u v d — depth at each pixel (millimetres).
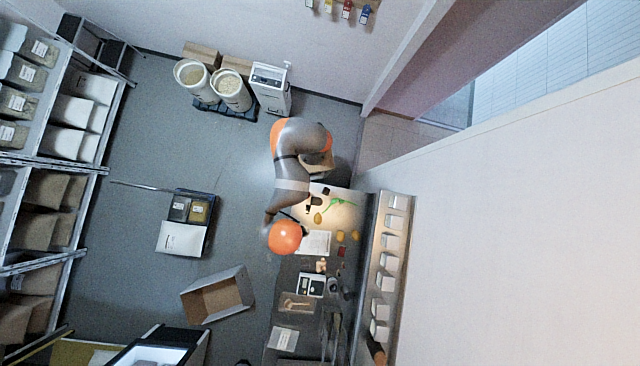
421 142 2417
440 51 1347
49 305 1546
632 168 262
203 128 2021
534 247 363
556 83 1608
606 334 255
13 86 1269
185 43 1651
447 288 551
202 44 1720
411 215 796
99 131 1721
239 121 2086
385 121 2362
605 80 303
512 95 1991
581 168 317
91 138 1678
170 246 1567
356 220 1321
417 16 1136
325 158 1361
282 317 1194
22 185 1259
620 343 241
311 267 1247
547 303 327
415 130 2418
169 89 1999
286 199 520
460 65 1433
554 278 324
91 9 1513
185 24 1518
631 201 257
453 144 641
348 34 1352
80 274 1736
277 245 492
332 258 1274
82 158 1642
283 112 2020
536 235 364
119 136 1887
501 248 424
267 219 552
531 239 371
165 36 1695
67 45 1359
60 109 1472
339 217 1304
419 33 1117
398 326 733
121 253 1805
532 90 1798
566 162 339
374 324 713
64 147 1502
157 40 1767
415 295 685
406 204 746
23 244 1370
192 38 1665
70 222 1620
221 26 1479
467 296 483
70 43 1373
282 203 532
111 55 1737
